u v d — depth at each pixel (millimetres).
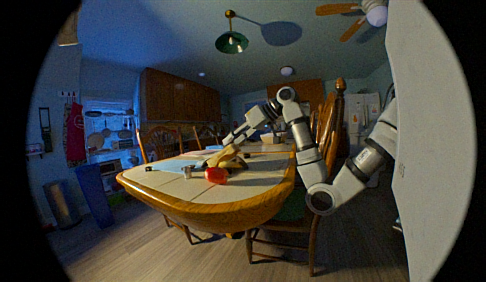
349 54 1775
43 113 544
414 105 70
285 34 1451
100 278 344
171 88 2209
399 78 96
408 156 88
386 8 488
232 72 2651
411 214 61
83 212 925
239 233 988
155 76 1850
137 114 1792
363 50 1555
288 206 663
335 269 509
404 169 97
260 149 1044
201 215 223
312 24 1197
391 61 109
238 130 413
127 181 403
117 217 1044
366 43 1352
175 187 353
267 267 629
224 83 3256
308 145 308
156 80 1882
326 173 292
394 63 100
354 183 214
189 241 826
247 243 632
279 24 1250
